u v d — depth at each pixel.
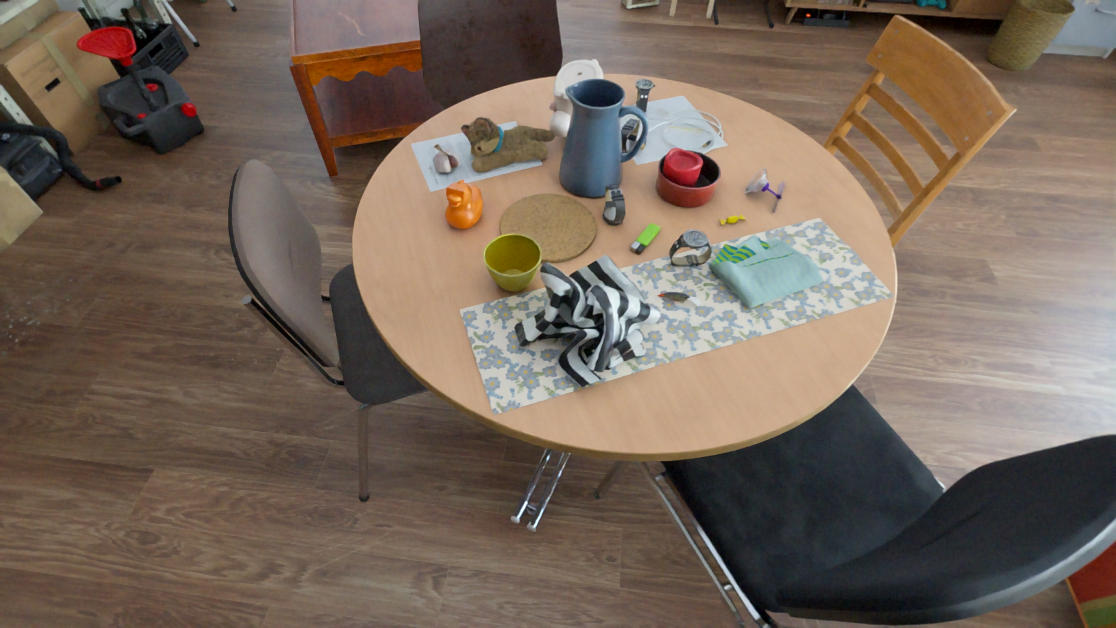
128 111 2.325
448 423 1.643
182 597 1.352
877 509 1.041
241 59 2.931
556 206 1.118
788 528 1.013
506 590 1.367
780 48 3.039
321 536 1.442
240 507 1.487
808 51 3.020
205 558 1.408
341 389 1.711
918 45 1.271
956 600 0.607
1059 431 1.639
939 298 1.950
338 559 1.408
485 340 0.923
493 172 1.198
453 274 1.017
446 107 1.737
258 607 1.340
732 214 1.121
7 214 2.063
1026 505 0.745
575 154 1.092
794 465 1.083
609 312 0.833
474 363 0.899
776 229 1.094
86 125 2.449
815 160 1.232
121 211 2.200
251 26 3.157
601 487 1.438
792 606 0.812
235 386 1.715
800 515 1.029
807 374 0.890
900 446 1.104
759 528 1.007
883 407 1.684
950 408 1.684
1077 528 0.656
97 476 1.537
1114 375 1.759
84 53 2.403
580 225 1.084
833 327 0.948
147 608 1.337
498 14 1.627
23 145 2.139
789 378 0.885
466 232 1.085
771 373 0.890
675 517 1.064
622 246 1.064
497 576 1.386
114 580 1.375
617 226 1.098
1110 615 1.186
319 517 1.472
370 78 2.499
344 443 1.602
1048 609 1.348
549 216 1.100
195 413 1.658
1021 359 1.795
